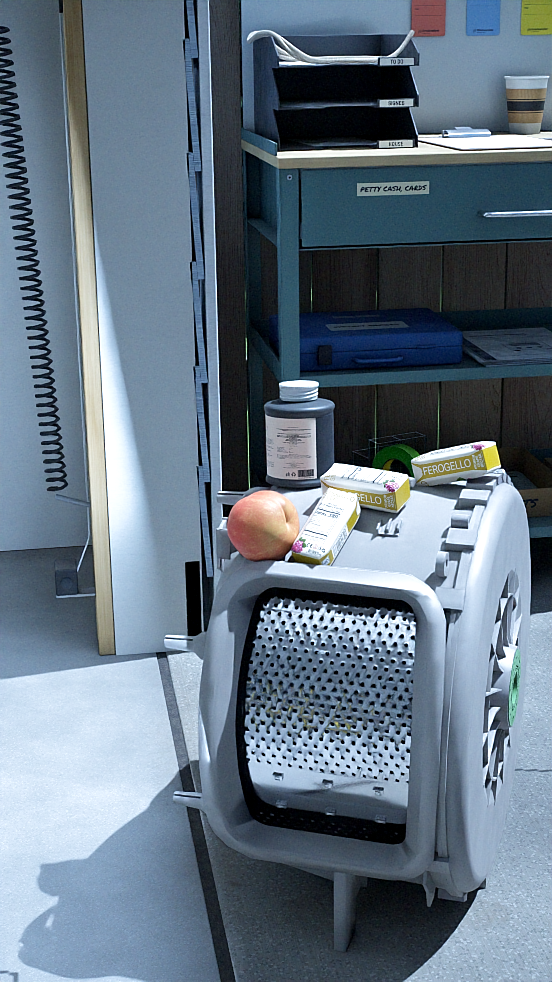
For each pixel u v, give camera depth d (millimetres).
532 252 3145
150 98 2325
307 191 2521
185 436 2501
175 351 2454
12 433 3063
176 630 2605
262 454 3137
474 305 3160
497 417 3246
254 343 2962
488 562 1658
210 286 2430
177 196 2377
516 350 2844
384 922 1813
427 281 3128
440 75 2956
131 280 2406
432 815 1613
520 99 2899
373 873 1686
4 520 3116
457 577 1633
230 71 2933
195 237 2402
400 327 2805
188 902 1861
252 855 1732
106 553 2543
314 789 1704
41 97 2871
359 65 2636
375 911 1836
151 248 2396
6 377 3025
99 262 2389
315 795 1709
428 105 2970
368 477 1727
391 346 2748
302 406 1792
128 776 2178
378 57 2586
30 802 2109
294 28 2884
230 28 2908
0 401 3038
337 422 3191
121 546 2542
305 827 1949
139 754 2244
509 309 3125
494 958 1739
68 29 2276
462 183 2560
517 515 1837
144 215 2378
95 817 2066
